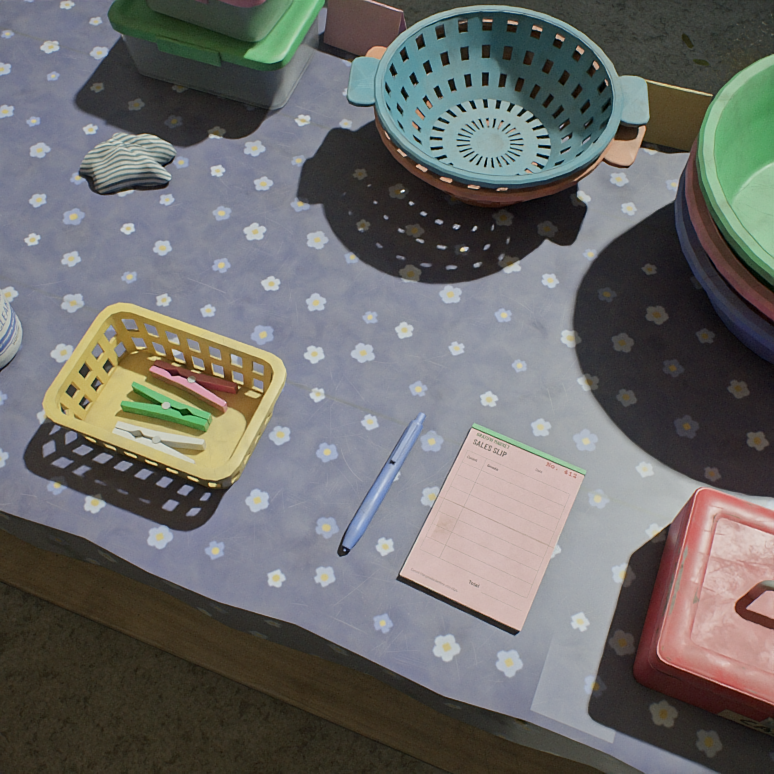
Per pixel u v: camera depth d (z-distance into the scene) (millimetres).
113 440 714
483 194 810
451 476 756
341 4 985
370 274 864
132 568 738
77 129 951
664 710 672
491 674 683
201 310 841
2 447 771
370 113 967
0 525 795
